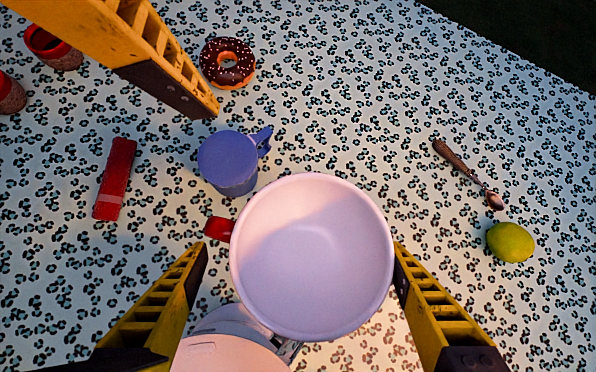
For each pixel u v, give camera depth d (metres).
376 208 0.167
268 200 0.181
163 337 0.119
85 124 0.529
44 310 0.454
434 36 0.661
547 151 0.621
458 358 0.105
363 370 0.482
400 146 0.587
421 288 0.142
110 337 0.112
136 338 0.118
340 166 0.563
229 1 0.624
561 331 0.533
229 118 0.561
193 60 0.582
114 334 0.114
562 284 0.555
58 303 0.458
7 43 0.549
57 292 0.461
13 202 0.485
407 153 0.585
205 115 0.119
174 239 0.499
